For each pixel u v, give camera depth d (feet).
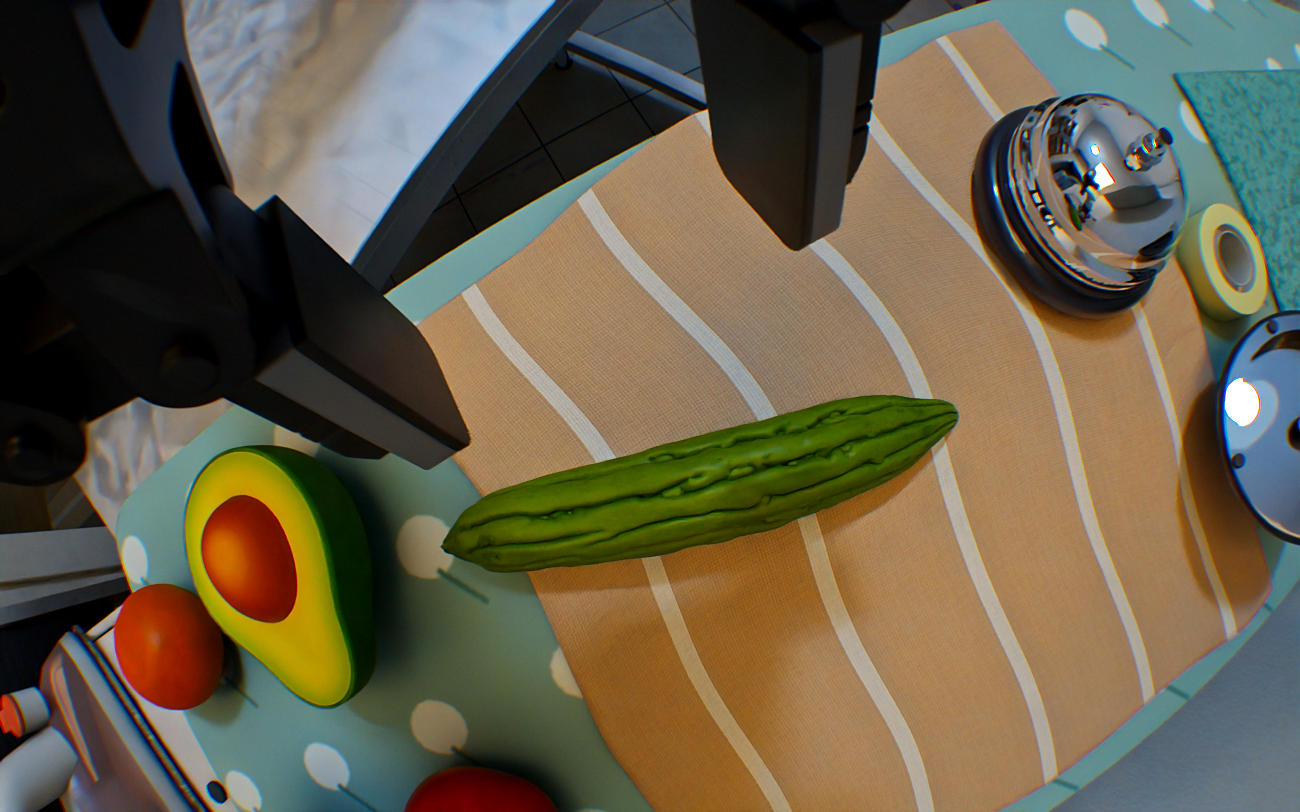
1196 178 0.674
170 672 0.685
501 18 1.239
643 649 0.752
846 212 0.751
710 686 0.738
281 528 0.660
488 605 0.783
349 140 1.269
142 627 0.683
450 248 3.916
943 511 0.715
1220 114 0.655
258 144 1.311
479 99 1.265
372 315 0.231
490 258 0.809
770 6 0.167
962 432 0.717
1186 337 0.668
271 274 0.167
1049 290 0.662
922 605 0.711
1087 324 0.698
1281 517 0.460
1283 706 0.534
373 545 0.808
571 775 0.755
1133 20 0.696
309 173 1.278
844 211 0.751
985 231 0.724
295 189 1.281
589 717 0.757
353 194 1.255
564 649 0.761
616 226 0.785
